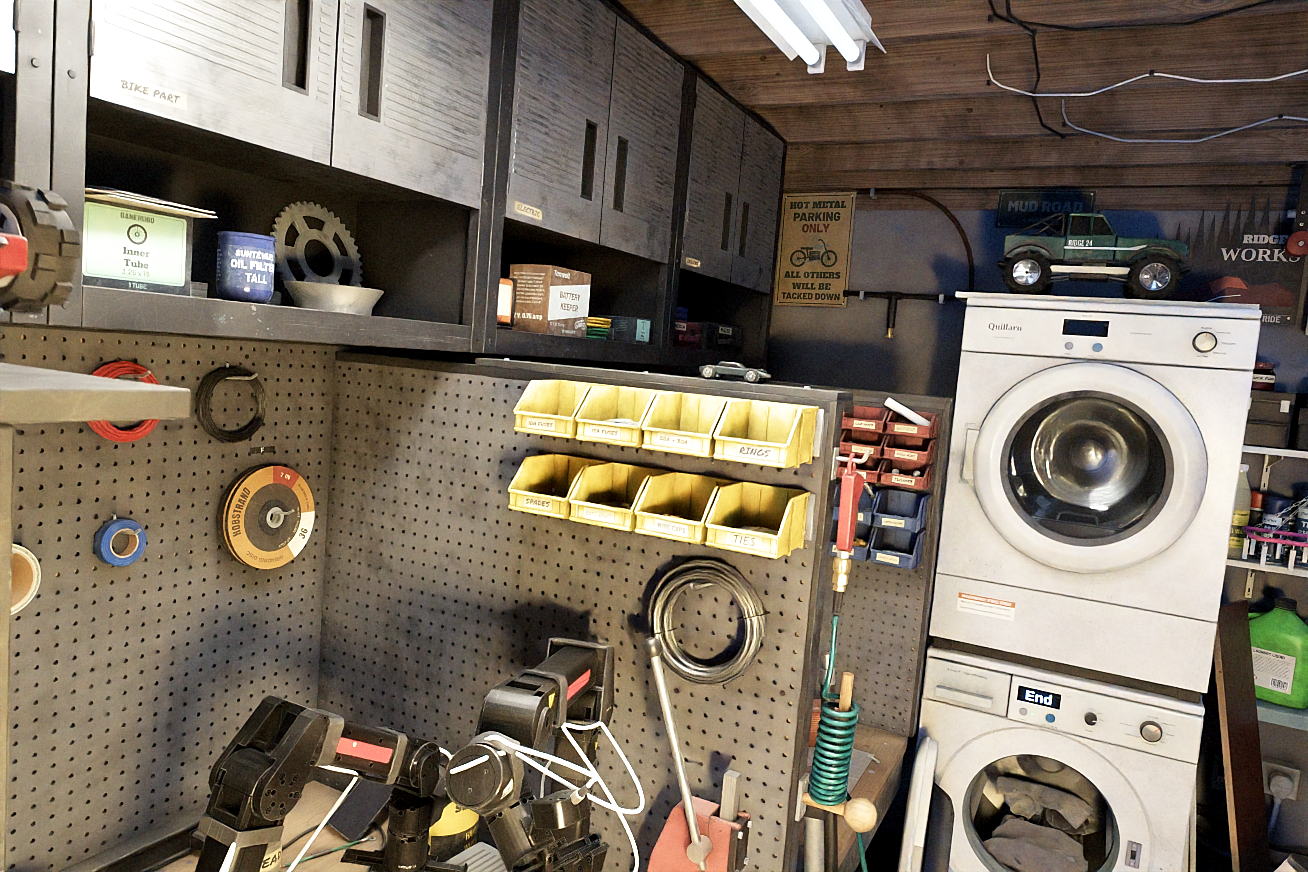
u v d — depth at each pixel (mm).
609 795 1073
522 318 1775
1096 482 2839
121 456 1313
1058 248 2455
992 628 2471
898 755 2074
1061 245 2451
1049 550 2345
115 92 944
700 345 2555
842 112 2753
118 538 1323
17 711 1224
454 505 1535
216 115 1050
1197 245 2966
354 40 1217
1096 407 2822
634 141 1918
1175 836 2288
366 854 1245
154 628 1391
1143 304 2304
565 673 1101
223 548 1485
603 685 1195
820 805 1269
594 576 1412
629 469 1360
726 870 1220
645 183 1980
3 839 318
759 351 2779
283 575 1602
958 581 2507
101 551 1274
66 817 1302
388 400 1594
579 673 1138
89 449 1270
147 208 1061
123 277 1045
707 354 2392
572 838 1227
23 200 350
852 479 1225
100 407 331
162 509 1384
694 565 1293
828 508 1247
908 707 2168
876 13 1900
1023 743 2456
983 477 2415
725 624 1312
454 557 1540
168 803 1448
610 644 1403
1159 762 2297
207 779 1509
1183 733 2264
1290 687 2574
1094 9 1712
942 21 1839
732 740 1314
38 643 1238
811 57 1552
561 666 1127
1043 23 1754
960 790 2538
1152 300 2295
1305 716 2524
